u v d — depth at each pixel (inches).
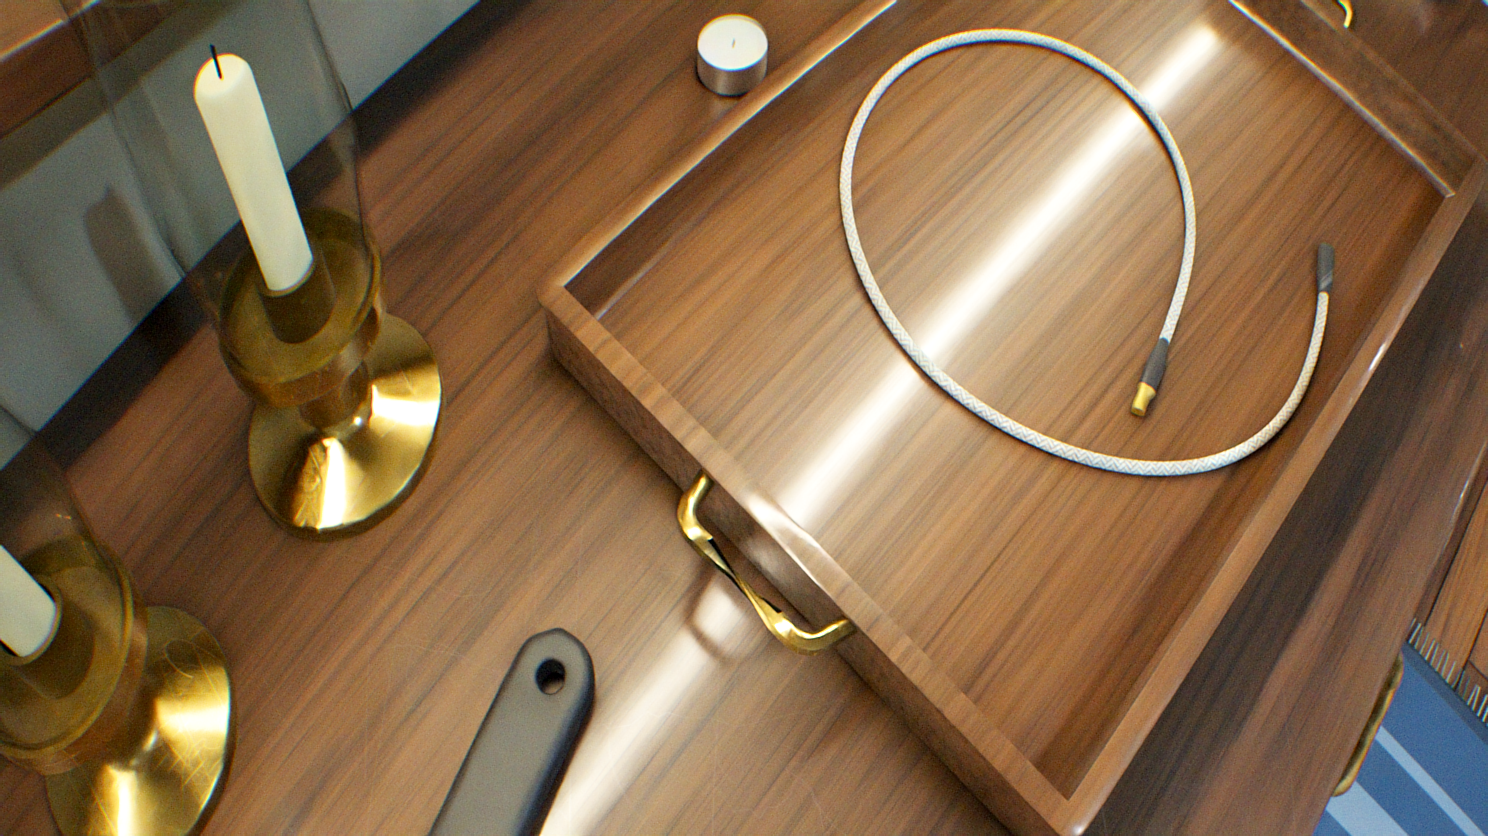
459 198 20.86
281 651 17.71
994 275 21.64
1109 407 21.14
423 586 18.45
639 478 19.63
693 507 17.92
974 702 18.99
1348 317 22.94
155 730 16.11
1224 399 21.66
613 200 21.32
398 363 18.93
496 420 19.55
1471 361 23.77
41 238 16.22
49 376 17.69
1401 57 26.84
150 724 16.03
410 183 20.83
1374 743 62.26
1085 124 23.32
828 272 21.07
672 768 18.25
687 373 19.98
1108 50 24.22
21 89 11.66
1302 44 25.17
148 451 18.31
